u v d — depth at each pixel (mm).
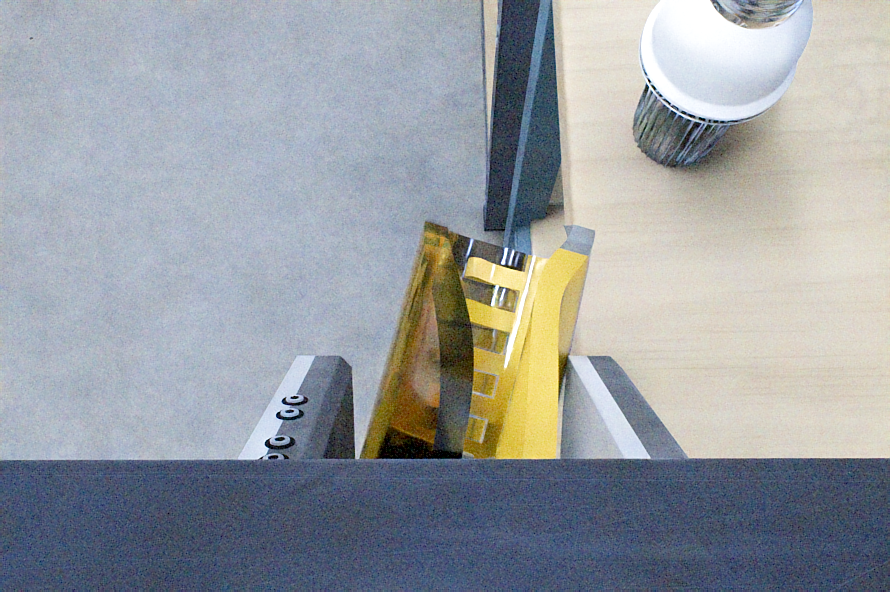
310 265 1190
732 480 64
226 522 58
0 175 1233
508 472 65
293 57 1277
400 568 53
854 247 291
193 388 1146
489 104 1142
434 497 61
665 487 63
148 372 1153
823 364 281
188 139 1244
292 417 102
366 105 1254
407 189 1218
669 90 241
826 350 282
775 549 56
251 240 1201
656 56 241
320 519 58
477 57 1273
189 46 1284
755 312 285
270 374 1150
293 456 90
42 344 1165
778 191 297
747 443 274
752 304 286
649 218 295
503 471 65
